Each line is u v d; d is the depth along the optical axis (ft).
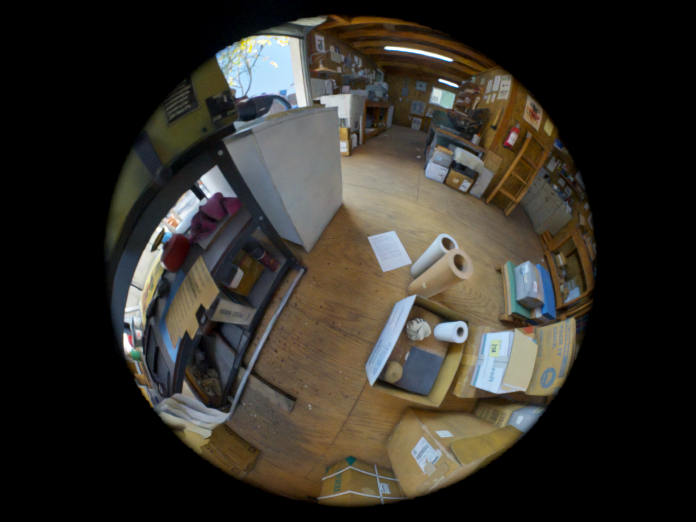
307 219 2.328
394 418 1.326
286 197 1.617
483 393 0.830
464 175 3.551
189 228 1.312
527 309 1.506
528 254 2.812
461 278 1.181
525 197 4.143
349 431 1.225
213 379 1.078
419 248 2.890
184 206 4.926
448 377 1.079
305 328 2.150
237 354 1.414
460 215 3.502
